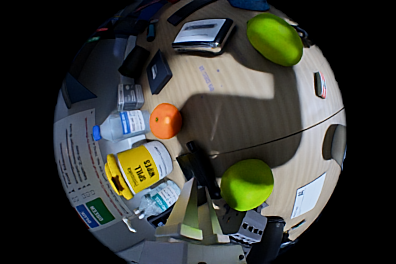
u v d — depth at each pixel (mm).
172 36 134
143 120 212
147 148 189
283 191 87
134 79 283
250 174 73
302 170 66
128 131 178
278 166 93
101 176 140
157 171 180
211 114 137
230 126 125
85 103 119
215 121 136
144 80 230
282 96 75
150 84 183
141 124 206
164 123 136
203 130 151
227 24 57
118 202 150
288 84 64
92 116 149
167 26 131
